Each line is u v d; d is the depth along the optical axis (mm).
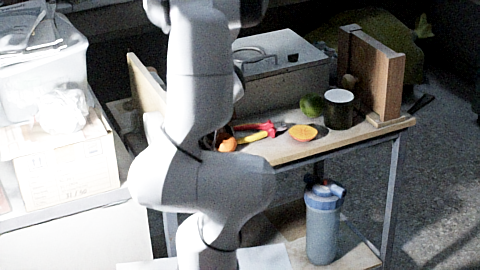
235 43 2108
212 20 1074
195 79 1079
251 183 1114
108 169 1573
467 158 3094
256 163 1131
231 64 1110
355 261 2229
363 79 1944
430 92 3669
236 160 1130
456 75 3842
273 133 1851
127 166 1693
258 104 1969
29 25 1490
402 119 1914
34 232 1576
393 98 1859
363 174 3015
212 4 1123
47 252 1619
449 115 3445
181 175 1119
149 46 3336
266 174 1126
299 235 2358
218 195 1117
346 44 1966
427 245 2580
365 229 2683
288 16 3596
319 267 2211
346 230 2371
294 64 1964
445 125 3359
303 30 3680
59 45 1531
